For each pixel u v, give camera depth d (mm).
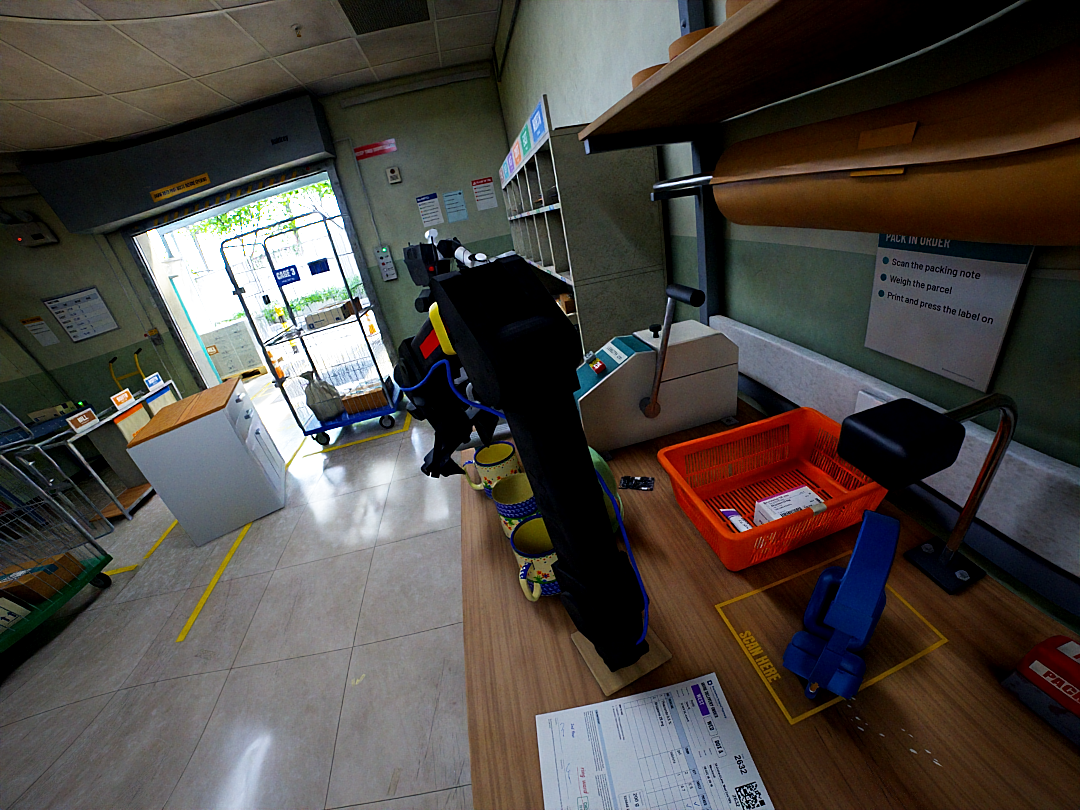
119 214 2836
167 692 1311
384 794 976
